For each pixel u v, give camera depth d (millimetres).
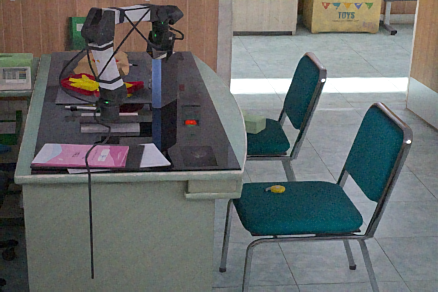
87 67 3807
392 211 4236
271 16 7626
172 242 2975
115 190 2875
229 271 3632
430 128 5425
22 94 3686
